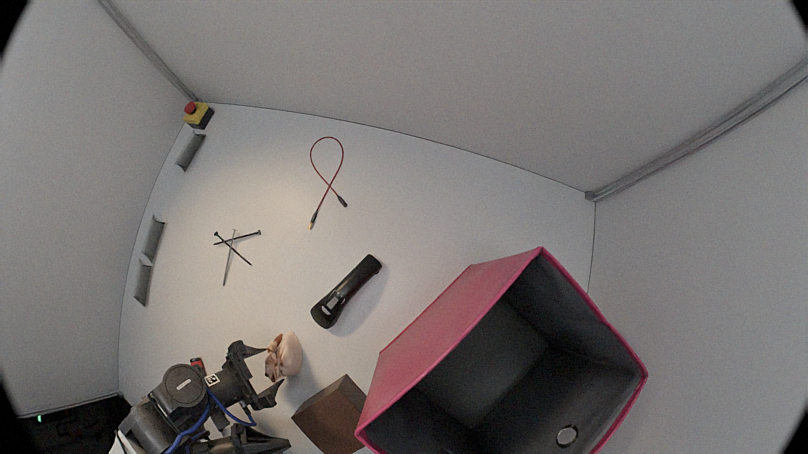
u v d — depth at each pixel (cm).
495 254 51.0
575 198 55.0
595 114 32.0
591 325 24.7
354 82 43.3
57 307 18.4
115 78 27.7
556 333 36.2
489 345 45.3
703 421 10.4
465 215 52.9
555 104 34.1
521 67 30.0
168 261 47.2
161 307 44.0
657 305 28.1
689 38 12.3
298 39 33.9
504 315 46.7
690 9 9.3
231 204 51.7
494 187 54.7
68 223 23.5
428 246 51.0
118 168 37.7
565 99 32.2
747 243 13.1
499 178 55.3
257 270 48.3
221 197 52.1
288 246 49.9
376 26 29.7
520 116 40.0
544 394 34.2
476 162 56.1
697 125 21.4
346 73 41.2
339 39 33.2
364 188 53.6
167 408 13.9
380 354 42.3
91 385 23.6
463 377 43.5
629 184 41.9
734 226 15.8
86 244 29.7
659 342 24.8
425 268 49.9
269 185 53.2
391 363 30.2
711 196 20.7
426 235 51.6
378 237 51.1
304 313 46.7
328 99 50.4
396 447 20.5
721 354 12.8
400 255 50.4
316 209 52.1
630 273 37.2
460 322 24.3
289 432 39.4
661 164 31.6
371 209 52.5
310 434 33.4
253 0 25.3
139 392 35.9
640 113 26.9
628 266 38.3
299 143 56.0
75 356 21.0
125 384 35.5
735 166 15.9
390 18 27.9
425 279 49.4
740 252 14.2
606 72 24.1
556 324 33.5
